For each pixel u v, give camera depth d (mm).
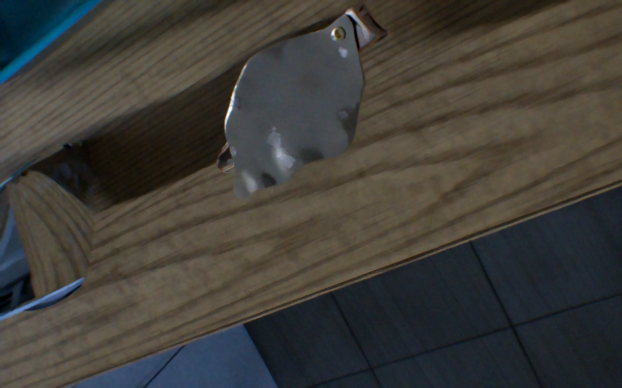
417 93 170
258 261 200
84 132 207
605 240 1086
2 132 218
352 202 184
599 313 1123
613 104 155
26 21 200
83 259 217
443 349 1239
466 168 171
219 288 207
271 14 176
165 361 1112
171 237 208
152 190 205
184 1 183
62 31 174
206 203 200
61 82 205
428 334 1240
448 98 167
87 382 937
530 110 162
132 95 198
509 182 169
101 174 210
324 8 171
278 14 176
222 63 185
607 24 151
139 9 189
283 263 197
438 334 1233
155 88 194
